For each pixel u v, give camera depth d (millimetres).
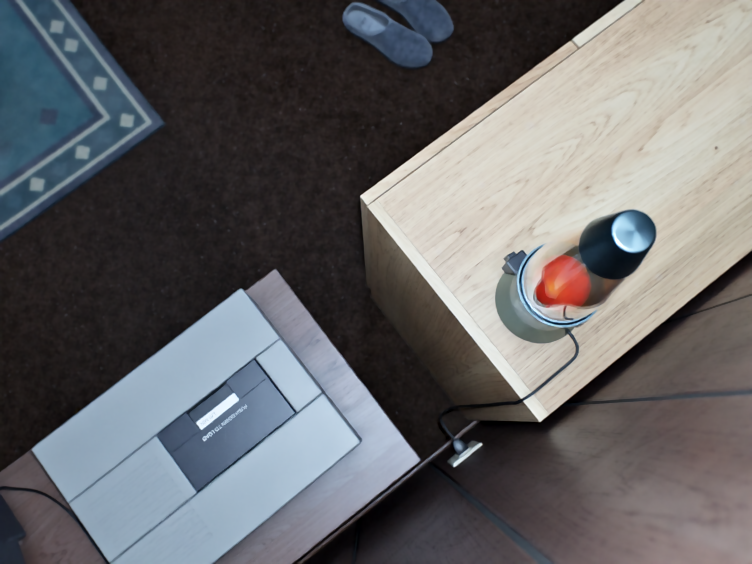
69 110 1932
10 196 1886
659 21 1106
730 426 508
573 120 1076
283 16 1989
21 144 1914
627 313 1020
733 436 488
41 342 1818
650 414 687
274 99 1942
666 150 1066
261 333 1182
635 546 439
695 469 483
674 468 512
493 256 1036
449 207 1051
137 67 1961
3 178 1896
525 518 669
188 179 1899
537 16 1986
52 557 1245
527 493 749
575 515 574
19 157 1907
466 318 1019
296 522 1254
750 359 620
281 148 1915
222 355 1175
